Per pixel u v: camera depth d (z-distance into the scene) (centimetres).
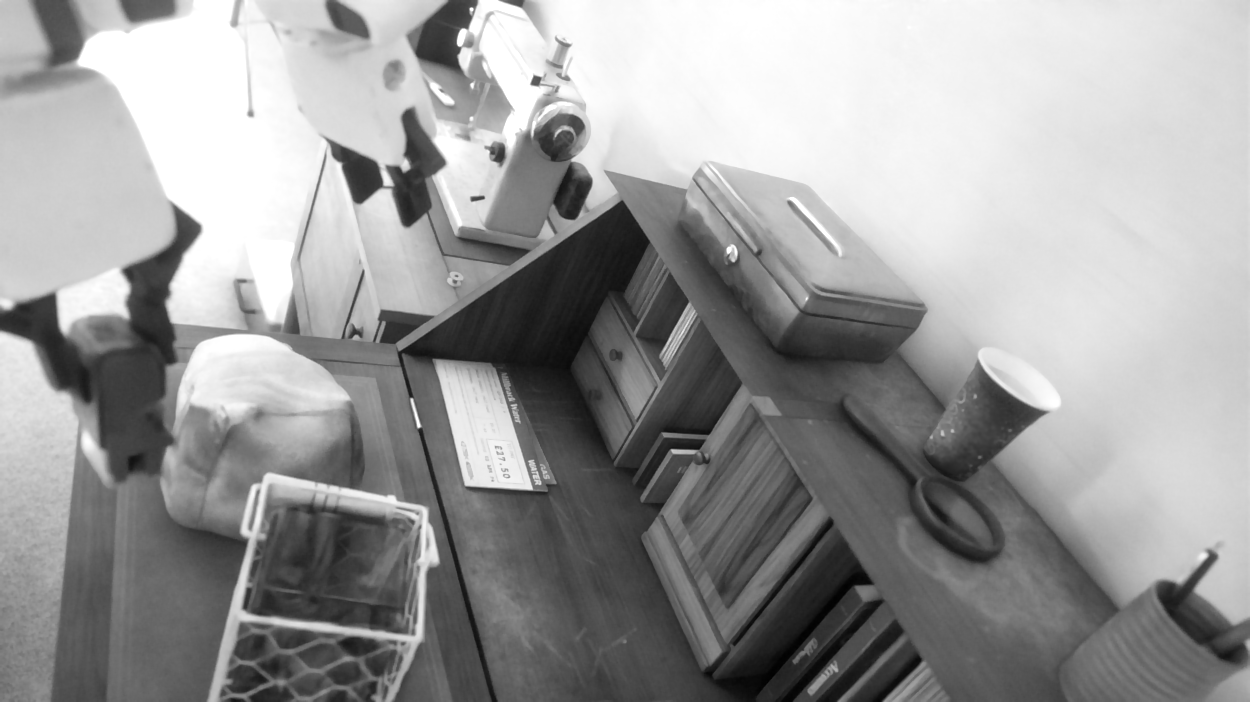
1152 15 79.9
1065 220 85.2
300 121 309.0
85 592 70.7
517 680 80.4
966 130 95.9
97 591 71.1
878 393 88.9
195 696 67.8
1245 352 71.1
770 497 83.4
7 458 162.7
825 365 88.9
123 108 46.3
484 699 77.6
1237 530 70.4
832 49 114.8
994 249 91.6
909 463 77.9
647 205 102.0
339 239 142.5
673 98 145.7
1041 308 86.5
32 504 157.7
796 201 96.2
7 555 148.8
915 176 101.3
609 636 88.7
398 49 59.6
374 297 117.1
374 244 125.4
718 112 134.8
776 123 122.9
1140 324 78.3
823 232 92.4
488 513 94.9
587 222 106.8
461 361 113.2
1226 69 74.2
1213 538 71.8
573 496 102.5
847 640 83.8
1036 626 68.9
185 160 261.3
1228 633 59.8
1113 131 82.0
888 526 71.2
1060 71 87.1
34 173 43.5
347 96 61.0
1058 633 69.4
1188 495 73.7
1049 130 87.5
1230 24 74.2
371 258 122.4
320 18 54.3
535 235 140.5
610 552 97.9
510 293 109.7
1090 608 74.1
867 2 110.2
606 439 111.6
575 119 125.5
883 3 107.9
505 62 136.5
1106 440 79.9
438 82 182.3
